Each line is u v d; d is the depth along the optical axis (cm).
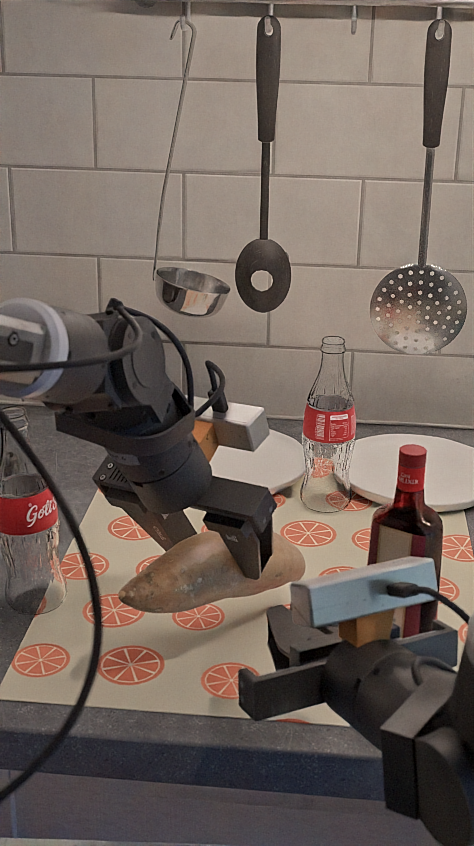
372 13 114.4
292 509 109.5
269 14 111.5
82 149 122.7
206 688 81.9
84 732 77.1
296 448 120.9
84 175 123.8
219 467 116.9
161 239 125.7
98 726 77.8
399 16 114.2
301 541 103.4
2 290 129.9
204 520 78.6
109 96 120.3
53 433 126.8
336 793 76.6
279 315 127.7
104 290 128.7
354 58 116.2
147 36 117.5
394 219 122.2
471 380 128.3
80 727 77.6
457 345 126.9
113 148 122.3
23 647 86.4
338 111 118.4
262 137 113.7
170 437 73.6
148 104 120.2
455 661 71.4
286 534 104.6
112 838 86.4
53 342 62.1
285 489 113.8
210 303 117.8
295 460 118.9
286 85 118.0
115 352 60.6
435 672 61.6
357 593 64.7
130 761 77.4
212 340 129.6
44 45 118.9
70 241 126.8
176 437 74.2
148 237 125.7
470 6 109.2
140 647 86.7
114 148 122.3
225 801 82.8
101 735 76.9
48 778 83.7
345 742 76.6
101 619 48.9
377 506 110.5
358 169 120.5
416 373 128.6
